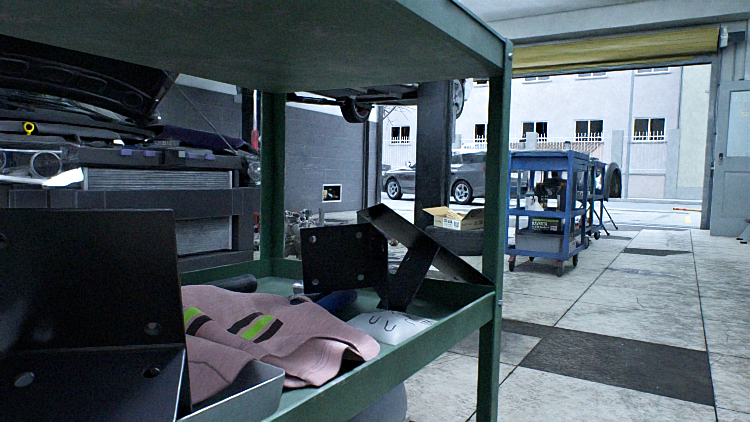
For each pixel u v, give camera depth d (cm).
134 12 47.4
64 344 29.2
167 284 28.1
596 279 359.4
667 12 749.5
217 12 46.8
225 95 709.9
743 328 243.9
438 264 76.7
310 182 882.6
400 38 54.1
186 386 32.9
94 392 27.7
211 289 64.1
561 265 356.7
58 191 170.9
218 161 230.7
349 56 62.8
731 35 722.5
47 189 170.0
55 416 26.3
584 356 200.6
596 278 361.0
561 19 824.0
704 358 201.7
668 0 748.2
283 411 33.9
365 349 54.4
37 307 27.4
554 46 836.9
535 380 174.3
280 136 94.0
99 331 29.1
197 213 217.2
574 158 356.2
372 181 1039.0
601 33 821.3
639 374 183.2
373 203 1047.2
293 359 50.8
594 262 432.4
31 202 166.8
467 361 190.8
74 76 275.2
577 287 328.8
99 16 48.9
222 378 43.7
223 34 54.2
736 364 194.6
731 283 354.7
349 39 54.9
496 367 73.9
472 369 183.0
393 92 670.1
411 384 168.4
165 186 208.8
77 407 26.9
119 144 243.3
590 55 810.8
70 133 215.6
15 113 251.0
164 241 26.6
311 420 36.9
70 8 46.7
